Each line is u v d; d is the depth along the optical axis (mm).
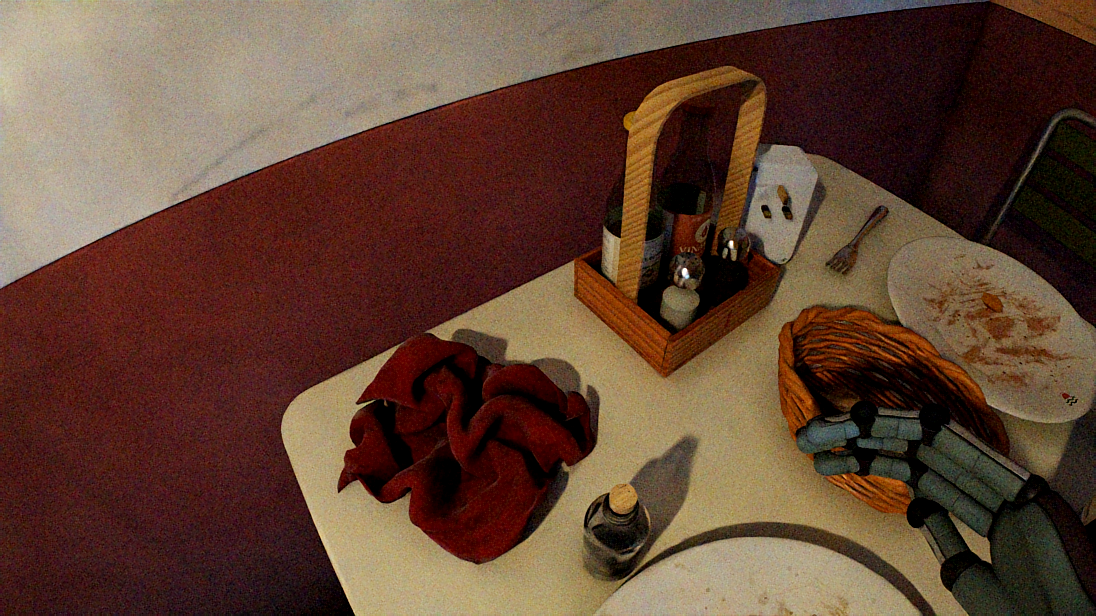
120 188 337
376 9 373
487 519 350
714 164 736
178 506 548
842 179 673
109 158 320
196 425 502
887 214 612
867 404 226
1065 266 1097
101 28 269
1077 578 127
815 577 299
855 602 283
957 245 529
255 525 646
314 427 428
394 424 415
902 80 942
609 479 386
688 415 422
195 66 323
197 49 317
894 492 310
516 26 447
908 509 240
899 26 814
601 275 478
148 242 373
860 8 713
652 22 524
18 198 291
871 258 551
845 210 620
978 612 172
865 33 762
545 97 513
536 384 417
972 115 1194
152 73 307
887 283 487
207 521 590
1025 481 164
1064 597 129
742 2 574
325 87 389
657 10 518
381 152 452
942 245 530
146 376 436
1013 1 954
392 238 514
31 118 270
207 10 305
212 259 416
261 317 478
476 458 384
